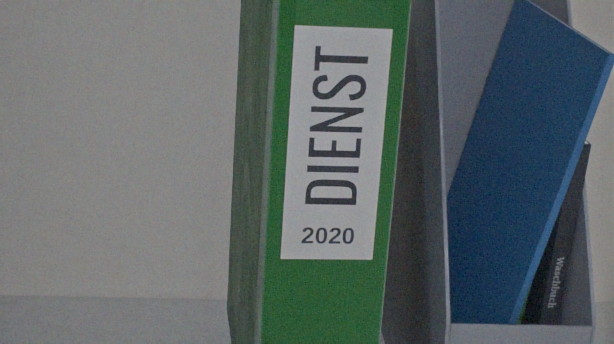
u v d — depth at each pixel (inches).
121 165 35.36
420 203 29.87
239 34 33.26
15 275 36.10
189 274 36.79
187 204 36.02
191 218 36.19
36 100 34.40
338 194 24.63
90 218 35.79
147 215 35.98
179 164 35.57
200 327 34.91
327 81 23.80
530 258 26.79
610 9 35.61
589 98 25.70
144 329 34.50
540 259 26.65
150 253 36.40
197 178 35.79
